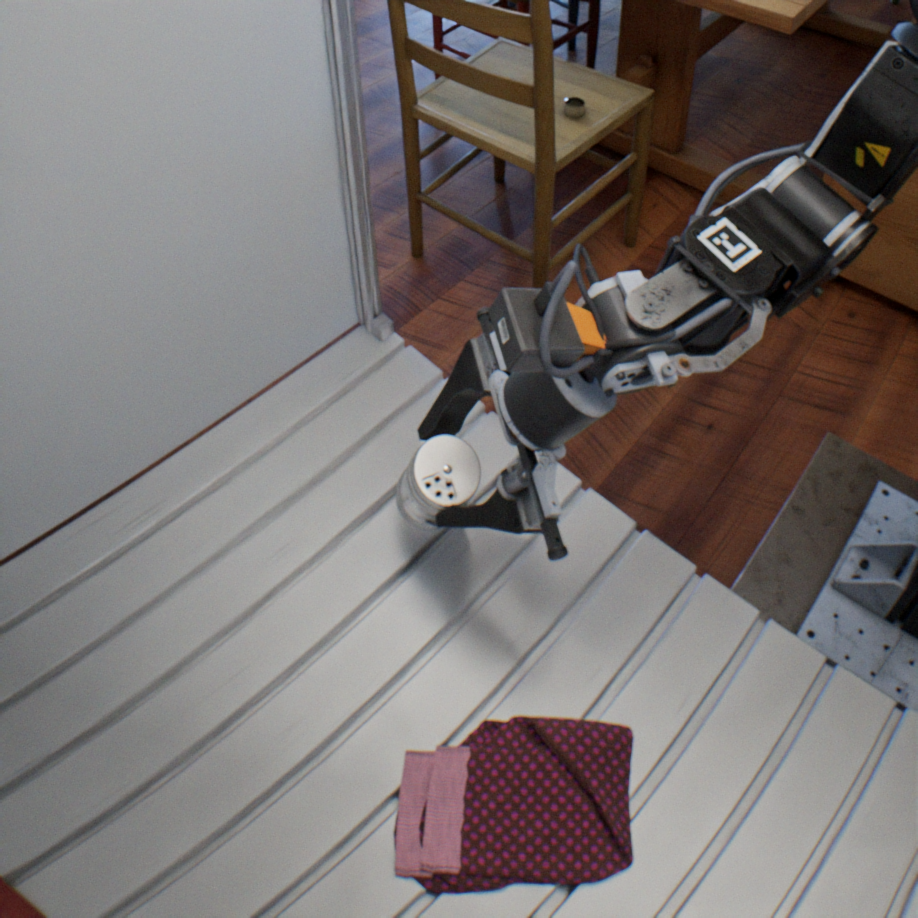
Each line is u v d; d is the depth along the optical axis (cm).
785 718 43.1
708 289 45.2
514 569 56.4
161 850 37.1
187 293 62.5
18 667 47.7
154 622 51.8
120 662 48.8
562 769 40.5
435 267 186.8
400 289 180.3
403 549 57.4
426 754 43.1
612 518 58.8
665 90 206.7
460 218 172.7
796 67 268.7
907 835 34.2
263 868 36.6
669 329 43.8
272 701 46.7
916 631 64.0
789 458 132.6
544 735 41.9
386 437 67.2
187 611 52.7
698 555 117.6
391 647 50.2
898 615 65.3
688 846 36.5
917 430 134.2
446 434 54.5
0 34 46.1
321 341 76.8
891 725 41.9
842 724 41.9
